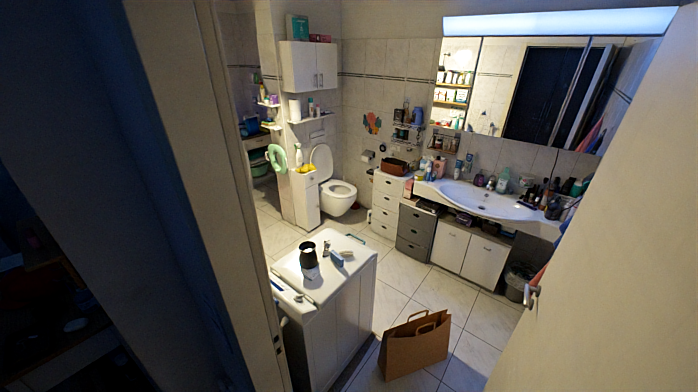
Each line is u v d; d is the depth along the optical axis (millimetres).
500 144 2113
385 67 2577
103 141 671
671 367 359
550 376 725
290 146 2660
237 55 3832
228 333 772
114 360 1384
